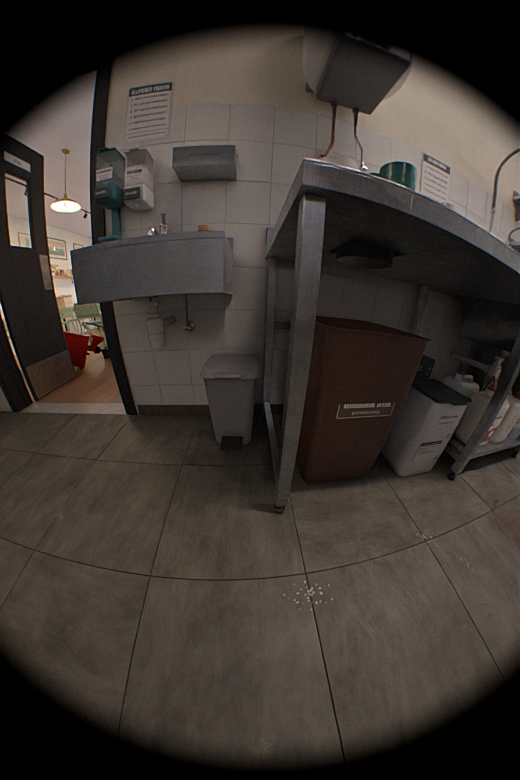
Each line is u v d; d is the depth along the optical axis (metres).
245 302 0.904
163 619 0.327
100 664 0.203
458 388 0.762
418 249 0.394
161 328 0.720
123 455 0.815
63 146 1.026
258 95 0.435
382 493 0.706
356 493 0.713
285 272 0.853
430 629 0.285
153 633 0.293
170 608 0.353
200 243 0.474
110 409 1.152
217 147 0.482
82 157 1.313
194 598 0.385
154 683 0.203
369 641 0.294
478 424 0.613
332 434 0.628
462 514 0.571
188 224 0.707
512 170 0.510
